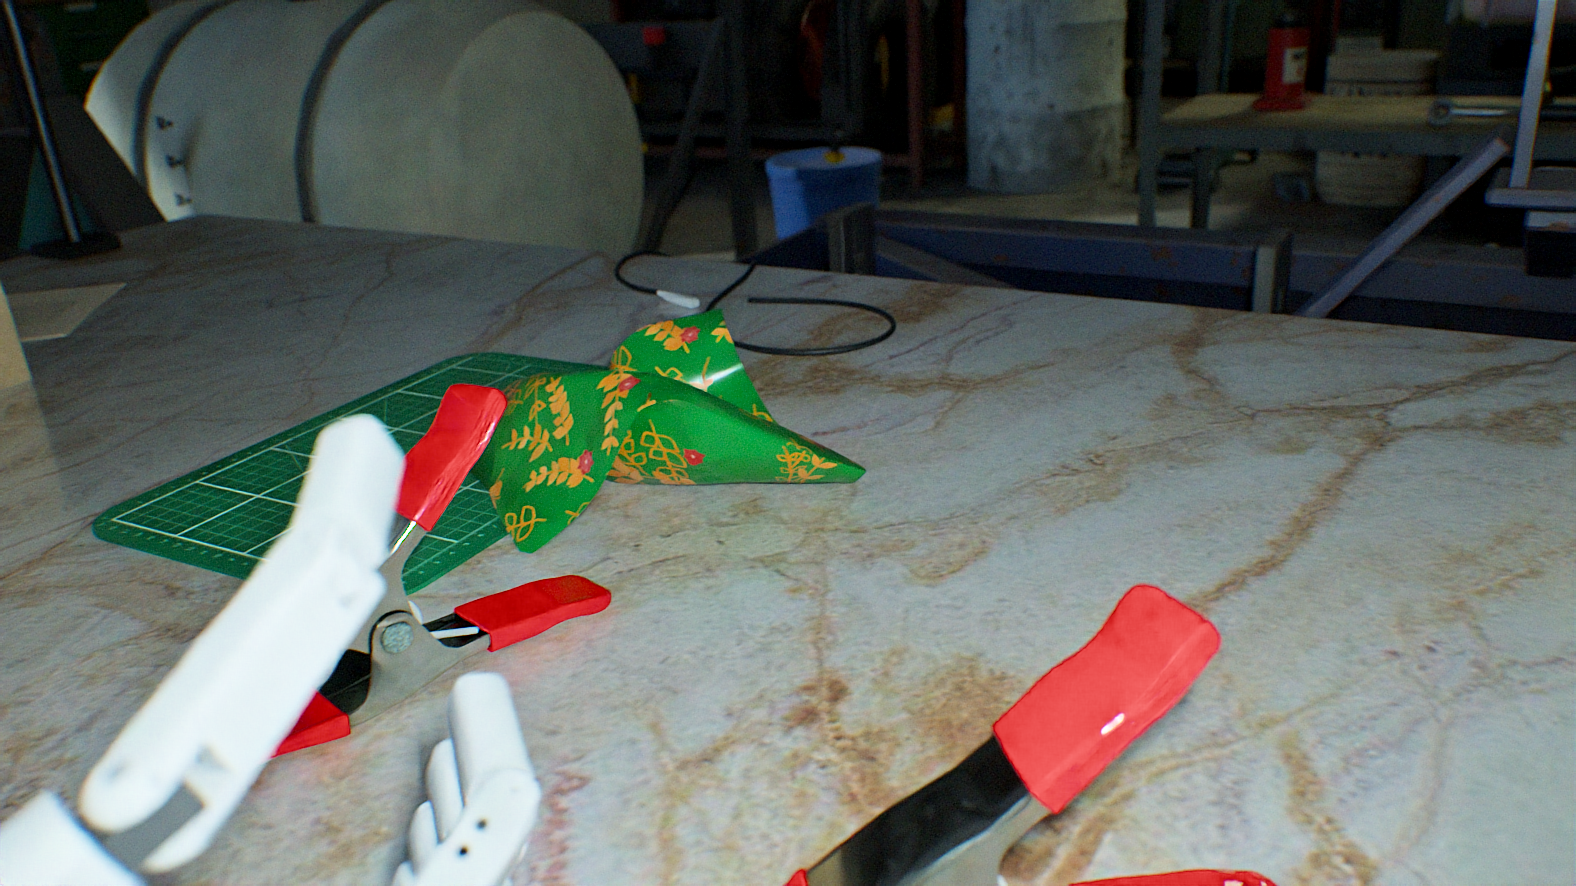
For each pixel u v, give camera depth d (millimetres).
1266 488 608
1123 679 302
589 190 2017
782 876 382
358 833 413
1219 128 2656
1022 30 4417
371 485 218
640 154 2181
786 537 591
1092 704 302
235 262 1190
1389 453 637
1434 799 396
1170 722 441
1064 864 379
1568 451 626
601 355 861
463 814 244
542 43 1916
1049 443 675
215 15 2088
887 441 691
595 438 600
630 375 605
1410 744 422
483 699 272
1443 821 387
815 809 410
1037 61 4443
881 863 310
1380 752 419
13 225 1896
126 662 522
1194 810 398
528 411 643
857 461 668
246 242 1269
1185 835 388
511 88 1855
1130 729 297
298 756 454
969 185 4819
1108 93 4547
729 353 663
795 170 3286
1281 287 1162
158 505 664
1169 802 402
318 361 888
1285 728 434
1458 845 377
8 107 1711
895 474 650
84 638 543
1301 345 794
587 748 448
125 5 4854
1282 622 497
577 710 470
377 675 466
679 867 388
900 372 793
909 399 748
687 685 481
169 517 649
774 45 4740
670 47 2619
